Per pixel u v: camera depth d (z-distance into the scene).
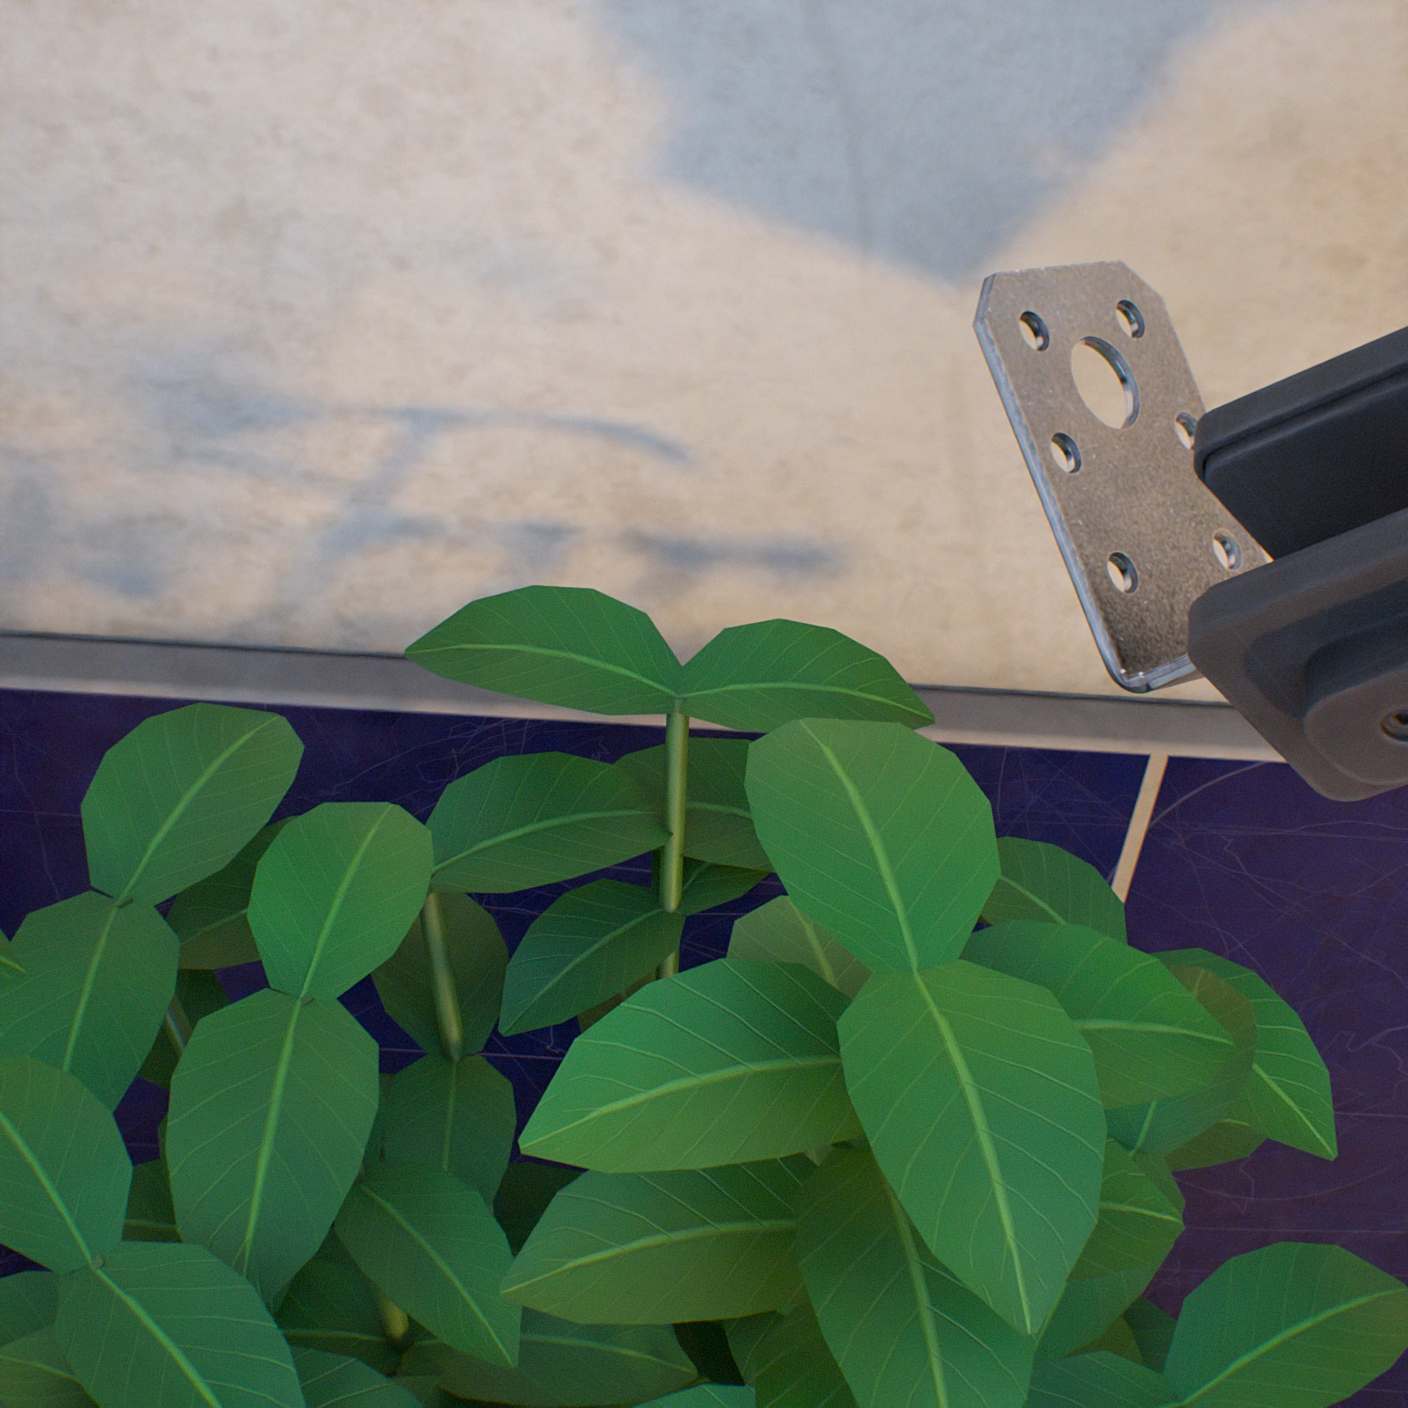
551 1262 0.294
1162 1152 0.363
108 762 0.406
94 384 0.451
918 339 0.446
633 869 0.511
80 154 0.423
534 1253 0.295
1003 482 0.466
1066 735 0.492
